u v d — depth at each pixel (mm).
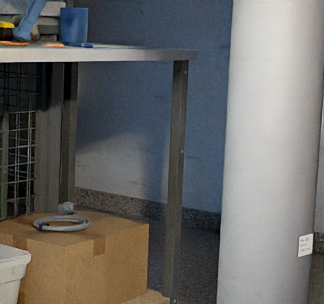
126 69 4292
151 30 4183
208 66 4014
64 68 2587
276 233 1376
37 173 2651
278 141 1355
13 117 4773
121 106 4330
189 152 4118
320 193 3743
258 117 1357
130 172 4334
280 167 1361
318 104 1379
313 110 1370
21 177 4757
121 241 2333
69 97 2585
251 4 1346
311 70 1354
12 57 1825
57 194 2699
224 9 3938
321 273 3459
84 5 4411
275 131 1353
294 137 1358
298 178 1372
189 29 4057
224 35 3950
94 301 2263
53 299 2176
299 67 1343
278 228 1375
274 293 1390
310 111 1365
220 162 4023
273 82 1344
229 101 1406
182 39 4085
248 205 1381
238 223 1395
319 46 1359
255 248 1383
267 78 1345
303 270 1408
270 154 1359
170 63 4136
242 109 1373
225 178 1422
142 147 4277
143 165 4283
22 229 2298
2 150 2663
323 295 3173
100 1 4349
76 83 2595
